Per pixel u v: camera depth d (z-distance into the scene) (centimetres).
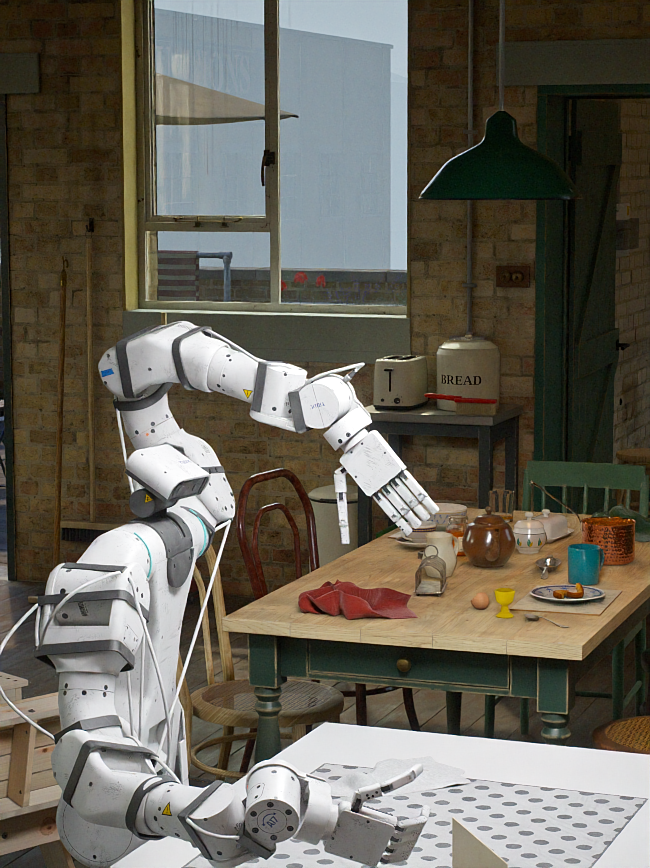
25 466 919.0
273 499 880.3
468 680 484.8
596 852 330.4
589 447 902.4
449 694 647.9
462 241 838.8
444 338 845.8
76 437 908.9
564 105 844.6
